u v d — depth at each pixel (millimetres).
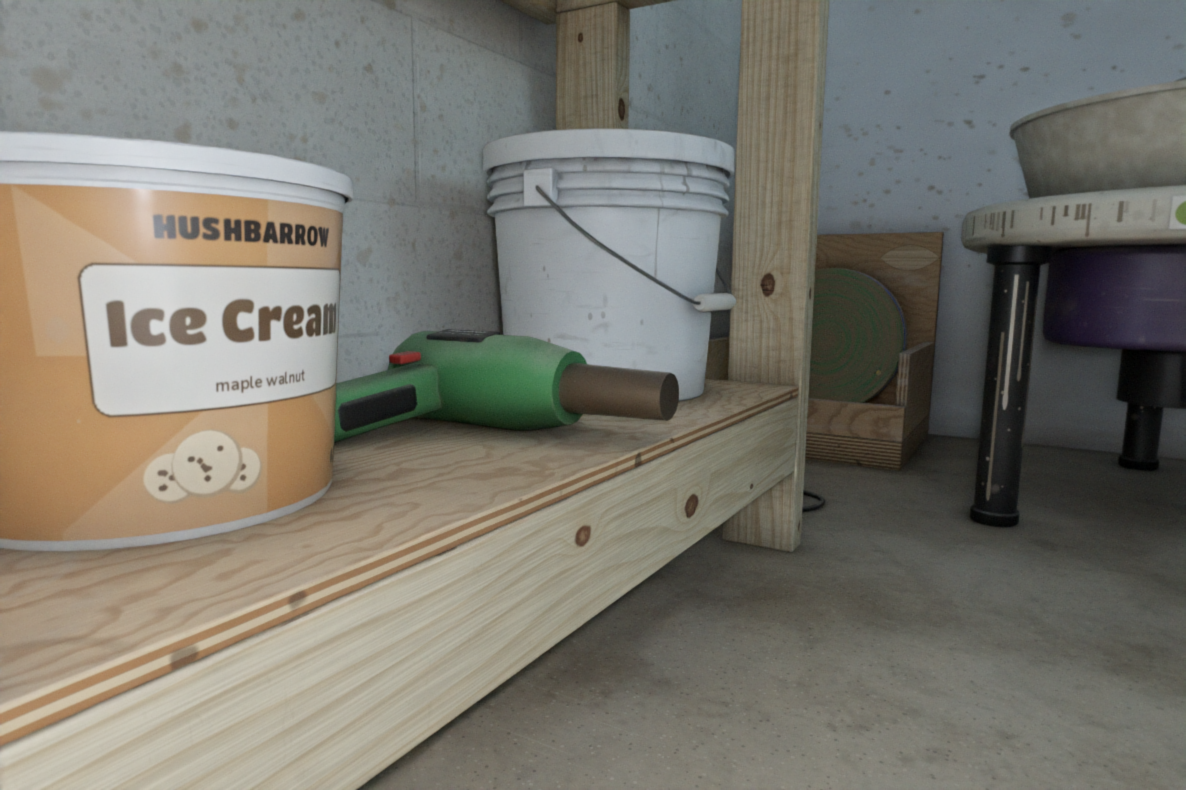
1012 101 1504
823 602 777
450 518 382
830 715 574
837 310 1595
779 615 745
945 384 1628
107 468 326
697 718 568
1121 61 1410
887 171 1633
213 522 352
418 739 364
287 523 372
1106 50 1419
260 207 343
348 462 496
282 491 379
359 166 792
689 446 620
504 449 538
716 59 1563
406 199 853
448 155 905
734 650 674
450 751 526
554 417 570
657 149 680
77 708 229
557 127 1004
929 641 694
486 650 404
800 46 839
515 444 555
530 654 442
